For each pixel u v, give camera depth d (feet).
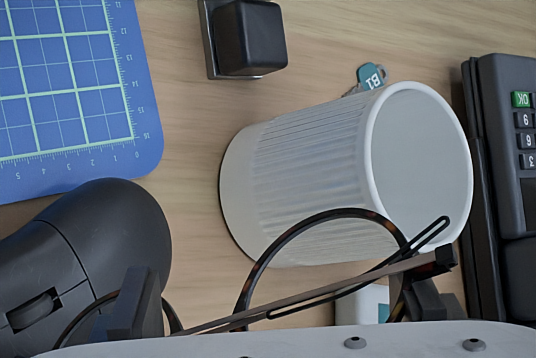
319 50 1.803
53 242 1.220
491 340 0.507
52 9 1.395
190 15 1.592
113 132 1.438
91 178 1.400
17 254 1.199
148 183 1.482
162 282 1.351
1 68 1.324
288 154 1.464
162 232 1.358
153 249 1.327
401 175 1.605
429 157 1.559
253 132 1.571
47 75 1.373
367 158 1.338
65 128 1.381
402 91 1.453
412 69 1.997
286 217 1.472
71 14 1.417
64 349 0.528
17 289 1.187
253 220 1.523
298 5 1.780
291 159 1.452
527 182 1.985
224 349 0.512
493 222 1.986
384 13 1.958
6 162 1.309
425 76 2.025
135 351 0.518
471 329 0.521
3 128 1.313
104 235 1.260
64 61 1.397
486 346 0.501
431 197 1.551
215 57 1.591
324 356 0.496
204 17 1.595
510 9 2.304
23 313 1.177
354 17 1.889
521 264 1.939
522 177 1.976
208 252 1.545
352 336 0.511
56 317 1.214
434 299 0.660
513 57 2.022
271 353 0.503
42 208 1.348
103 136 1.425
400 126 1.565
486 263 1.962
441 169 1.545
